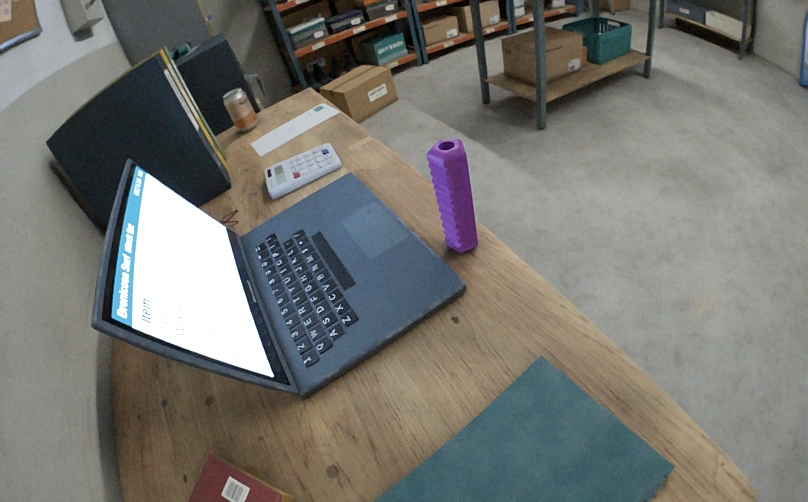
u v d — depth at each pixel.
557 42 1.779
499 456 0.281
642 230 1.328
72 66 0.610
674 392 0.902
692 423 0.260
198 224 0.440
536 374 0.323
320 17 2.532
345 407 0.350
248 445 0.336
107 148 0.505
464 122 2.123
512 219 1.511
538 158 1.755
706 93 1.959
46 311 0.336
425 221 0.508
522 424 0.295
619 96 2.056
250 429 0.348
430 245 0.476
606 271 1.245
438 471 0.282
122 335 0.199
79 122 0.442
